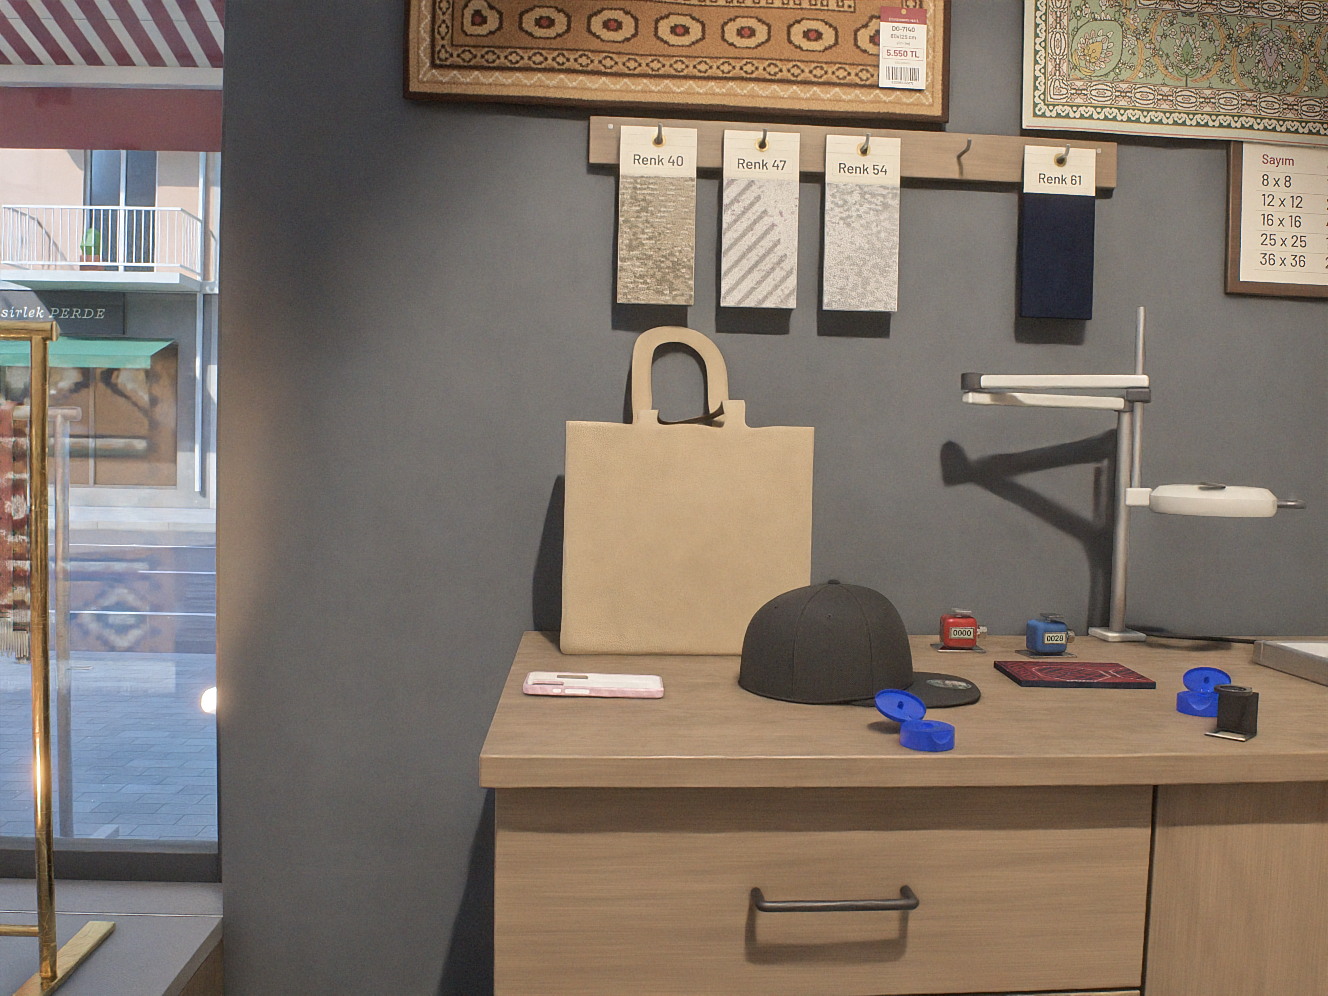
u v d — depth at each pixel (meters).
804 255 1.662
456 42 1.590
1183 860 1.041
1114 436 1.707
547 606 1.659
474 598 1.651
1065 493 1.706
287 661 1.636
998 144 1.655
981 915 1.029
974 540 1.699
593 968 1.006
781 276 1.616
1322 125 1.690
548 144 1.629
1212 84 1.674
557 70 1.601
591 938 1.005
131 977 1.442
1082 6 1.654
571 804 0.998
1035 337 1.692
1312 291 1.707
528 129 1.626
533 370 1.642
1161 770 1.004
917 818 1.021
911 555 1.693
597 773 0.968
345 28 1.602
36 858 1.399
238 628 1.629
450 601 1.649
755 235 1.611
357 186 1.613
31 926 1.409
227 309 1.608
